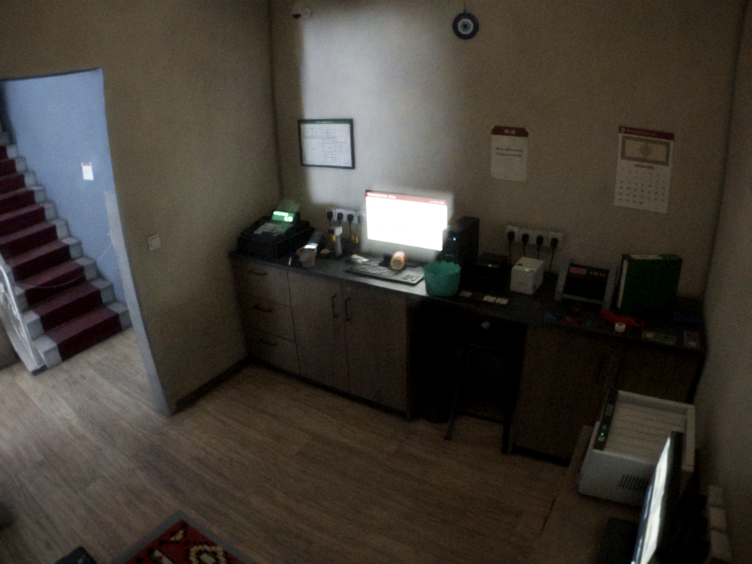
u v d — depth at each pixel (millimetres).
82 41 1949
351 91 2933
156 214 2630
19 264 3709
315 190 3361
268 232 3074
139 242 2559
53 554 1789
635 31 1952
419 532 2083
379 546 2012
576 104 2264
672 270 2039
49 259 4020
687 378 1857
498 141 2563
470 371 2867
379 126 2922
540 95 2349
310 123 3171
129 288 2608
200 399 3114
